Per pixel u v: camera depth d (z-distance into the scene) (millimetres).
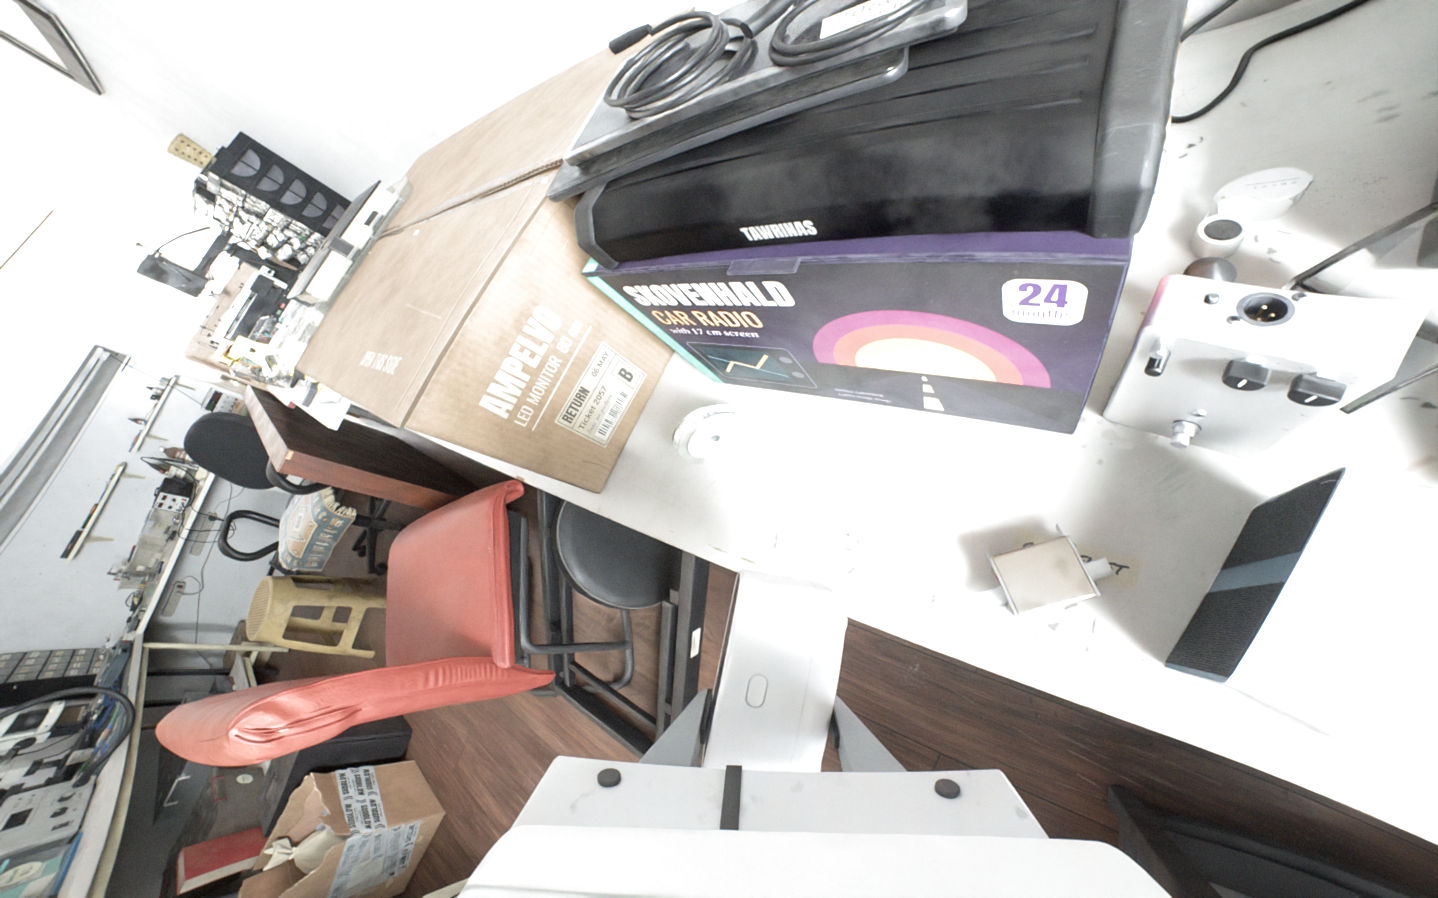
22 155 2220
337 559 2508
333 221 1473
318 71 825
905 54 186
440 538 1092
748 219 229
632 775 111
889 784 106
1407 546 150
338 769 1410
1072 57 146
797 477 413
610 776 108
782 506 410
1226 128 321
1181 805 630
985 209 171
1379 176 262
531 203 382
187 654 2506
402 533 1239
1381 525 156
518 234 370
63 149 1859
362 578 2123
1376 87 282
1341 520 162
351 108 927
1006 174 157
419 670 751
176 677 2391
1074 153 142
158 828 1627
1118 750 702
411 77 784
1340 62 298
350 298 646
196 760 593
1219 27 365
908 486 362
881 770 138
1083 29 148
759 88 217
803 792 105
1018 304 205
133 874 1473
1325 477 179
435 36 670
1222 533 248
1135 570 266
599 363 472
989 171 160
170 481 2197
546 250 392
